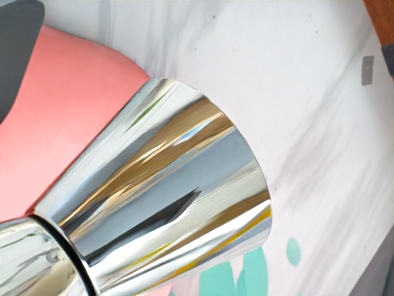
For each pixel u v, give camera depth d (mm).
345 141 315
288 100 333
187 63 367
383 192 303
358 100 314
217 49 358
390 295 92
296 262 322
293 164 328
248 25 349
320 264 316
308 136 325
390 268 97
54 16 426
